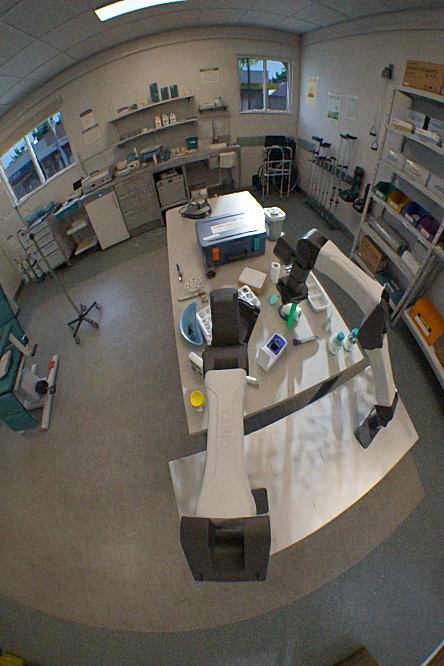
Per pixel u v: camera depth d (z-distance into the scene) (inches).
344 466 20.01
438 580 17.23
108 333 75.47
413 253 55.40
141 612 26.19
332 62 54.33
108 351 70.68
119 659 17.10
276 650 20.16
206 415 25.18
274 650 20.23
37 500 39.03
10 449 47.26
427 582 18.51
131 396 60.51
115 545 35.95
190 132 97.70
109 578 30.37
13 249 93.76
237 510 6.28
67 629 18.40
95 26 28.26
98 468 47.77
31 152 64.25
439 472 33.71
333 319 31.26
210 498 6.70
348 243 95.89
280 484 20.27
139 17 33.95
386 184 57.22
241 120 98.80
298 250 18.48
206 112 90.90
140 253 103.94
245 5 37.16
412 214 50.37
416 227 45.80
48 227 85.46
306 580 29.63
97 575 30.22
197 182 123.12
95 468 47.69
